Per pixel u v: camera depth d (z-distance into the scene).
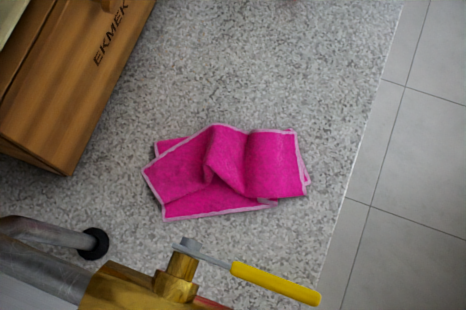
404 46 1.610
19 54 0.407
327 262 1.406
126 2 0.537
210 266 0.536
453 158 1.491
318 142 0.577
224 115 0.590
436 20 1.637
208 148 0.540
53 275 0.239
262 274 0.234
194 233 0.547
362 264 1.402
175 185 0.552
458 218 1.436
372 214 1.445
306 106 0.591
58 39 0.427
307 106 0.591
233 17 0.630
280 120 0.586
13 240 0.257
